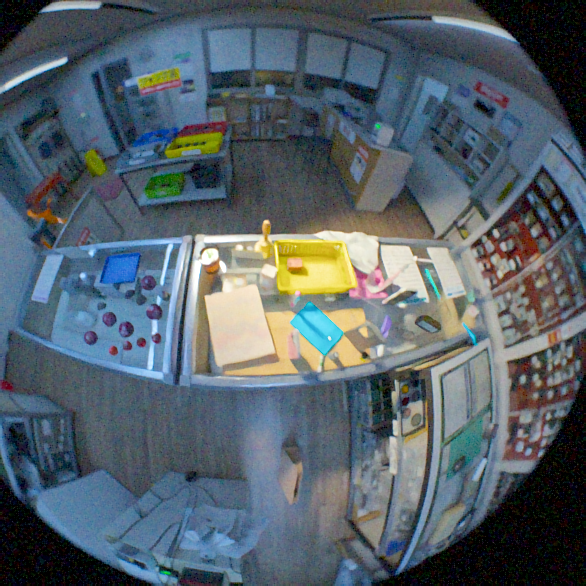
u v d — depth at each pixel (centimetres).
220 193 199.7
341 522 52.1
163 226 200.0
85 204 119.6
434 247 84.5
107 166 287.8
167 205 217.4
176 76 102.8
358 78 204.0
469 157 121.4
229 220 204.7
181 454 92.7
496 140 73.5
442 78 110.7
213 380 51.6
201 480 78.5
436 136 178.2
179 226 199.9
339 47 159.9
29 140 122.0
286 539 44.6
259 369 53.9
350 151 205.7
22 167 134.8
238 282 68.5
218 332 57.1
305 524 55.7
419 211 233.5
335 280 69.6
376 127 132.7
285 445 102.1
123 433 93.2
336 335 58.6
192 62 178.9
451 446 29.7
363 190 192.3
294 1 79.4
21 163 128.0
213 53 174.8
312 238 79.4
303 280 69.4
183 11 87.5
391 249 78.5
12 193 153.7
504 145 68.0
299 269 70.2
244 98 231.2
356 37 132.5
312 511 64.6
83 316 79.7
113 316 55.8
